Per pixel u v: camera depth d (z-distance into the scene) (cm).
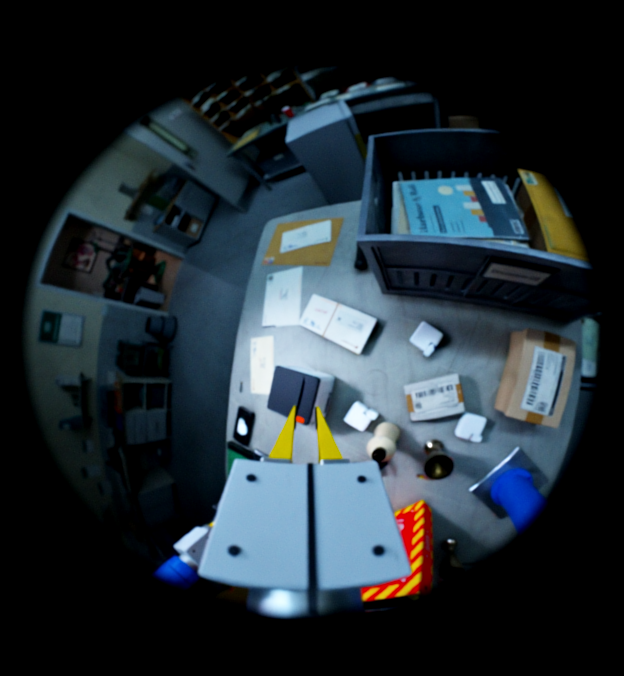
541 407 24.5
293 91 93.3
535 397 25.7
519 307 33.4
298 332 66.5
